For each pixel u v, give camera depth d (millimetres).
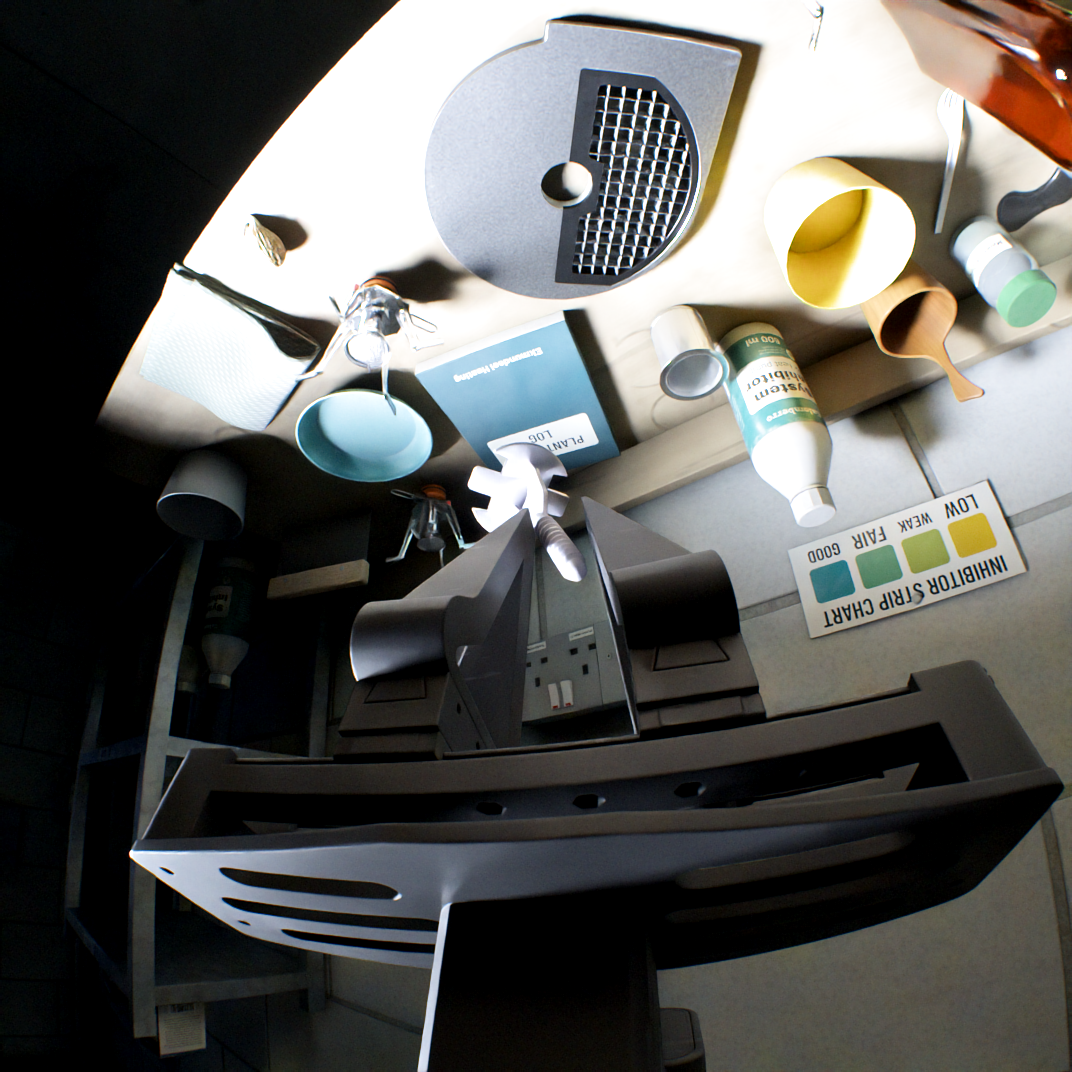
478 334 461
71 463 1764
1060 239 330
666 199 341
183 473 531
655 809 75
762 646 471
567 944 58
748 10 221
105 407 473
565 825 53
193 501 604
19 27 520
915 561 402
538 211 344
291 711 938
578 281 402
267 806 83
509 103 272
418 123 289
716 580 86
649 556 110
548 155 306
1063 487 333
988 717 59
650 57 245
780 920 69
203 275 366
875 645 406
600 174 320
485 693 129
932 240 360
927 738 64
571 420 551
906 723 64
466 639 103
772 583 485
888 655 397
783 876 58
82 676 1794
